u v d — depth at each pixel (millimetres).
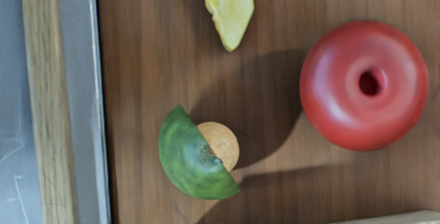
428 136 675
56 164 618
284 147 666
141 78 653
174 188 662
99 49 656
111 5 647
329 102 595
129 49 651
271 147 665
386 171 674
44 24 609
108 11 647
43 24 609
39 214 643
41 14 609
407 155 674
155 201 661
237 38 642
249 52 658
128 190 659
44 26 609
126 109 654
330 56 594
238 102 660
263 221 669
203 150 555
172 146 576
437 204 679
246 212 668
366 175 673
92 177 644
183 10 652
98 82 646
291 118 665
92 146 642
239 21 641
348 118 596
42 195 619
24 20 609
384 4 664
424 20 667
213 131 594
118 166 657
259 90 661
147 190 660
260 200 668
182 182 588
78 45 636
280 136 665
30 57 610
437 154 676
